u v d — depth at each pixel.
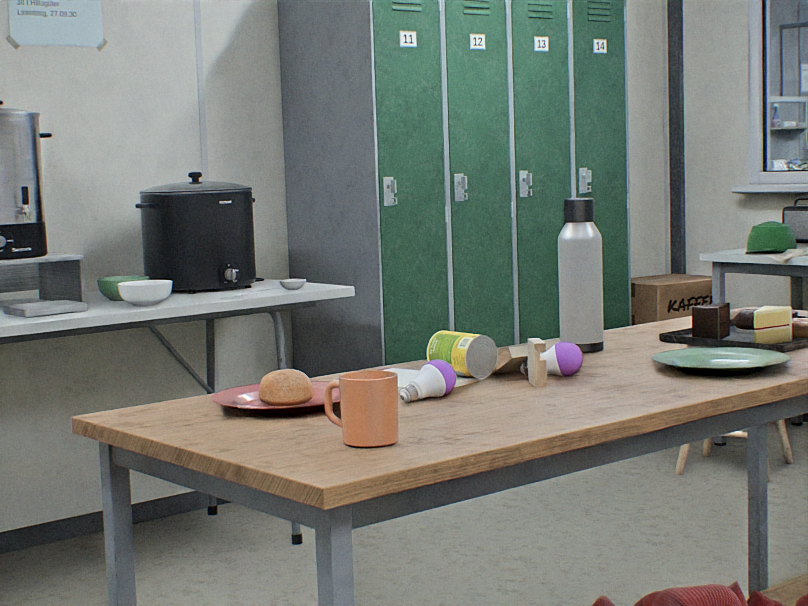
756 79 5.526
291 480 1.668
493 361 2.327
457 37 4.378
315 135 4.421
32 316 3.477
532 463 1.895
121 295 3.648
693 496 4.399
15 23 3.945
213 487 1.884
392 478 1.685
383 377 1.886
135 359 4.269
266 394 2.126
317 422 2.019
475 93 4.444
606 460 1.995
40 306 3.537
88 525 4.195
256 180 4.520
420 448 1.815
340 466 1.725
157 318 3.587
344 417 1.841
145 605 3.502
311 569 3.759
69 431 4.139
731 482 4.564
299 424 2.008
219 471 1.799
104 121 4.150
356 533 4.104
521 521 4.173
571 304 2.614
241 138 4.472
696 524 4.073
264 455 1.805
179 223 3.921
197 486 1.919
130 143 4.211
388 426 1.833
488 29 4.463
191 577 3.725
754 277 5.638
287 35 4.489
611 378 2.315
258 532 4.153
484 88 4.468
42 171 3.749
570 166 4.755
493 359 2.326
